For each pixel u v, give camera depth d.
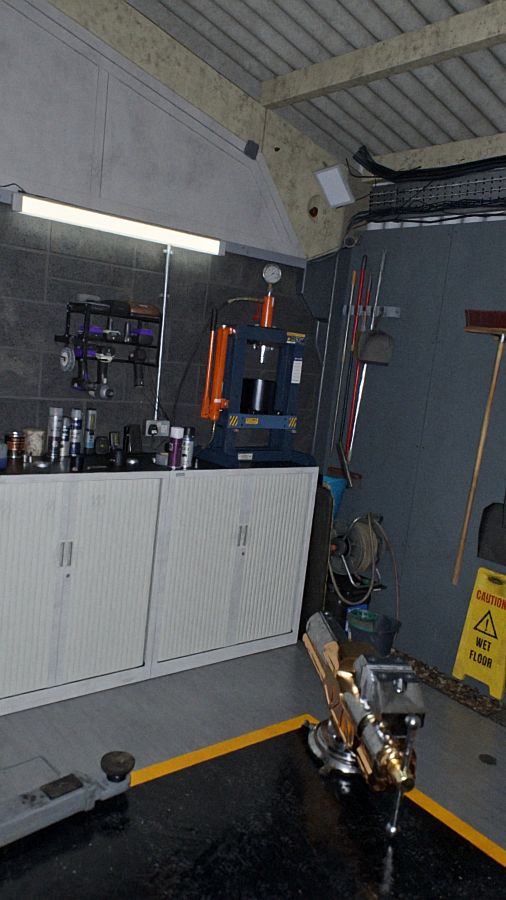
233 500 3.728
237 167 3.942
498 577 3.693
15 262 3.278
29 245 3.303
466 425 3.908
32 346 3.397
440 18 3.071
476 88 3.502
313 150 4.220
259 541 3.898
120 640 3.444
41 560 3.107
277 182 4.099
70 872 2.280
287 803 2.737
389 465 4.328
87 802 2.509
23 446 3.333
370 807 2.773
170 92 3.590
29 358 3.399
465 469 3.914
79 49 3.281
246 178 3.992
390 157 4.322
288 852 2.477
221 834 2.527
